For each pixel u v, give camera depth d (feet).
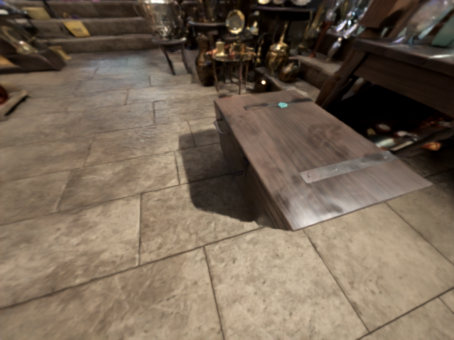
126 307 1.488
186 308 1.489
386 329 1.417
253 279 1.645
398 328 1.420
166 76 5.405
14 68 5.217
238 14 3.890
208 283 1.618
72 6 6.747
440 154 2.967
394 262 1.767
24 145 2.975
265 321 1.438
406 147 1.414
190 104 4.118
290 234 1.955
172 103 4.141
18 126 3.372
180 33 4.484
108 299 1.524
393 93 2.969
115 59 6.599
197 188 2.386
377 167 1.059
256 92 4.658
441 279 1.668
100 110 3.856
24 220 2.036
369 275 1.682
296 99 1.694
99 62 6.308
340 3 4.204
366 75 1.519
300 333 1.390
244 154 1.168
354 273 1.692
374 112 3.573
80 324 1.409
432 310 1.504
